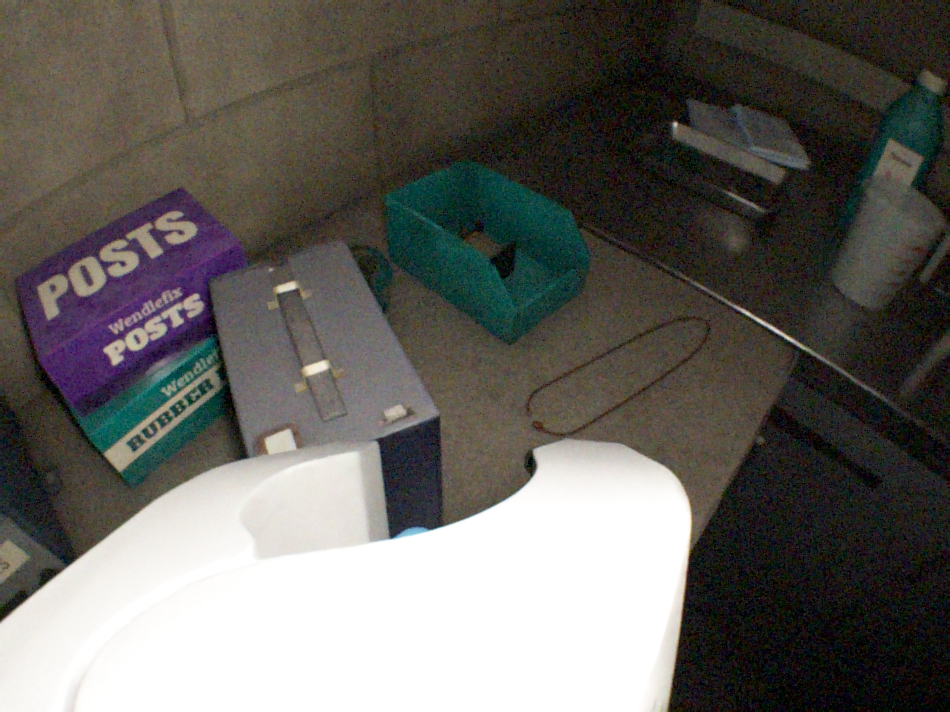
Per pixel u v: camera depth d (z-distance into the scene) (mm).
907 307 526
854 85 731
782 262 559
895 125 487
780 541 683
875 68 685
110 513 330
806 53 759
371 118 547
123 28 300
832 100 805
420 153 638
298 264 311
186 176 418
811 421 547
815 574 664
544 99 772
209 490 79
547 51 708
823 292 529
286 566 56
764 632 826
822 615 696
